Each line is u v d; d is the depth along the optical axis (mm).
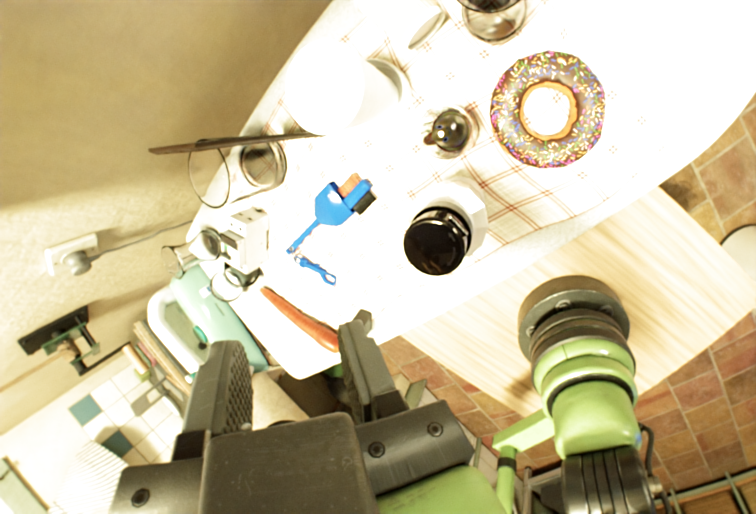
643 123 220
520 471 1687
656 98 212
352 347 109
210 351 96
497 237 301
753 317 920
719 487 1141
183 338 862
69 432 687
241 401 94
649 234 359
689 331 376
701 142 208
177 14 223
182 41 254
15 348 356
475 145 278
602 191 252
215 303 507
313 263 397
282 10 320
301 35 389
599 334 307
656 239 357
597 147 242
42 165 215
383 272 361
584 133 215
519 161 251
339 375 1445
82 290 443
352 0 266
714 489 1151
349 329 117
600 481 181
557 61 204
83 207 310
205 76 322
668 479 1337
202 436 64
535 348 365
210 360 91
